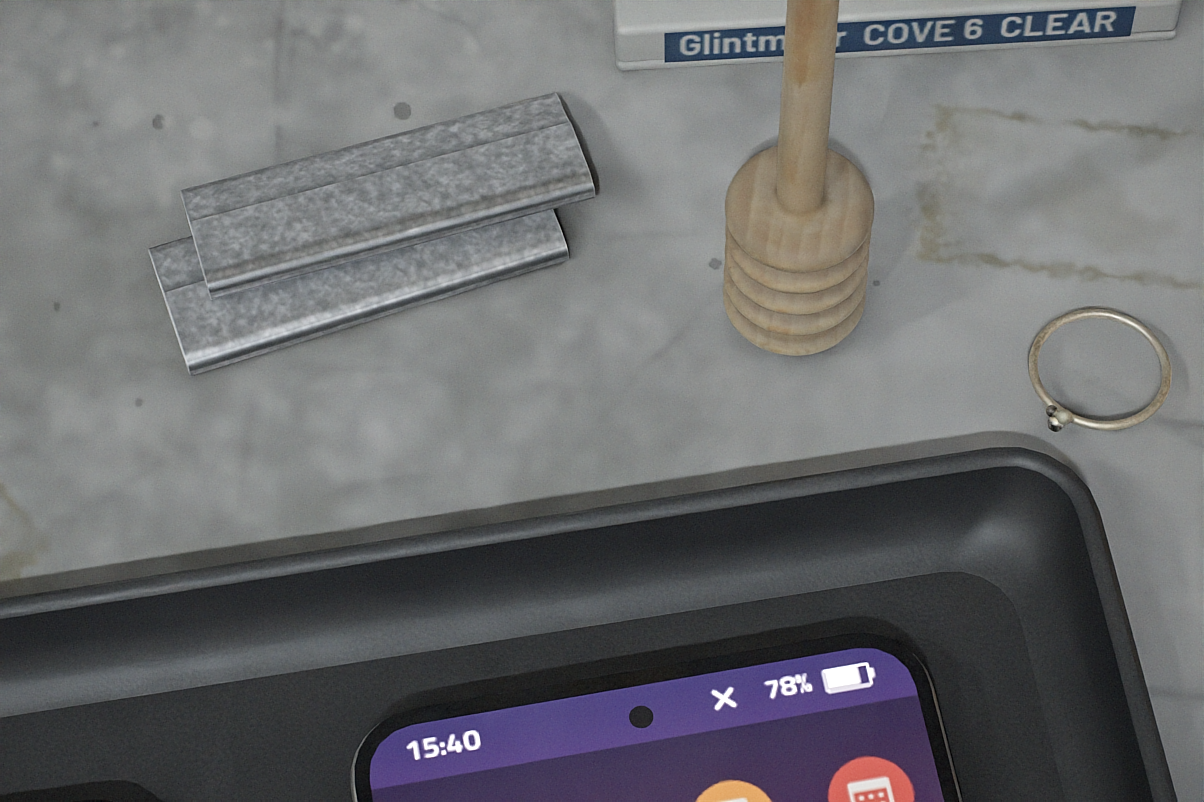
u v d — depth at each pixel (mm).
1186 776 442
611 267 483
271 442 470
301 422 471
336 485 466
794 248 450
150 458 469
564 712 432
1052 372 473
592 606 450
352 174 483
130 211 490
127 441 470
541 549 446
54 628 443
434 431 470
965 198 488
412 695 445
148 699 446
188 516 464
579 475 466
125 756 442
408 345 477
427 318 480
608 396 473
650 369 475
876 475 447
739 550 451
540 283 482
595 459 467
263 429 471
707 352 476
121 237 488
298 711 445
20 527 464
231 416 472
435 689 446
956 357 475
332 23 506
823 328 466
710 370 474
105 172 493
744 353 476
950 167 491
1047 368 473
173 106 499
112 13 508
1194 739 444
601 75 500
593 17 506
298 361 476
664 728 431
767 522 449
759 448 468
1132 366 473
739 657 436
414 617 449
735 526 449
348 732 443
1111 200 487
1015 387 472
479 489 465
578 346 477
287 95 500
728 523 448
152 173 493
